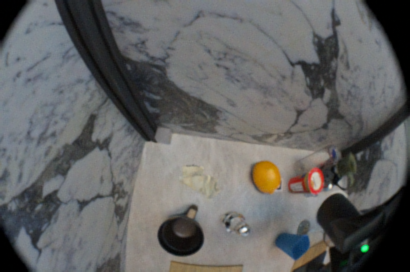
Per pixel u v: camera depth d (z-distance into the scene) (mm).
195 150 364
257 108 221
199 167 330
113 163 223
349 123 160
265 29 92
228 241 250
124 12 84
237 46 122
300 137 282
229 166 343
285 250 171
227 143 372
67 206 95
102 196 182
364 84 63
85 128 143
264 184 263
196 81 188
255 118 251
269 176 261
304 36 77
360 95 85
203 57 146
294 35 83
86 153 148
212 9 85
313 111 182
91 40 82
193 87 202
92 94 146
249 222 271
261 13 76
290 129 259
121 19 92
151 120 308
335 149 194
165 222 216
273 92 175
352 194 188
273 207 284
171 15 95
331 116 172
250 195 305
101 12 70
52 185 78
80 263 66
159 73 180
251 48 120
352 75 73
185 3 81
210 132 343
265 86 169
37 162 59
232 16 89
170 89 213
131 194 298
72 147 120
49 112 76
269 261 202
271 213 276
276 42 101
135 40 125
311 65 106
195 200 305
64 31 54
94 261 101
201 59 150
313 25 58
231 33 108
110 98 188
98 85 154
